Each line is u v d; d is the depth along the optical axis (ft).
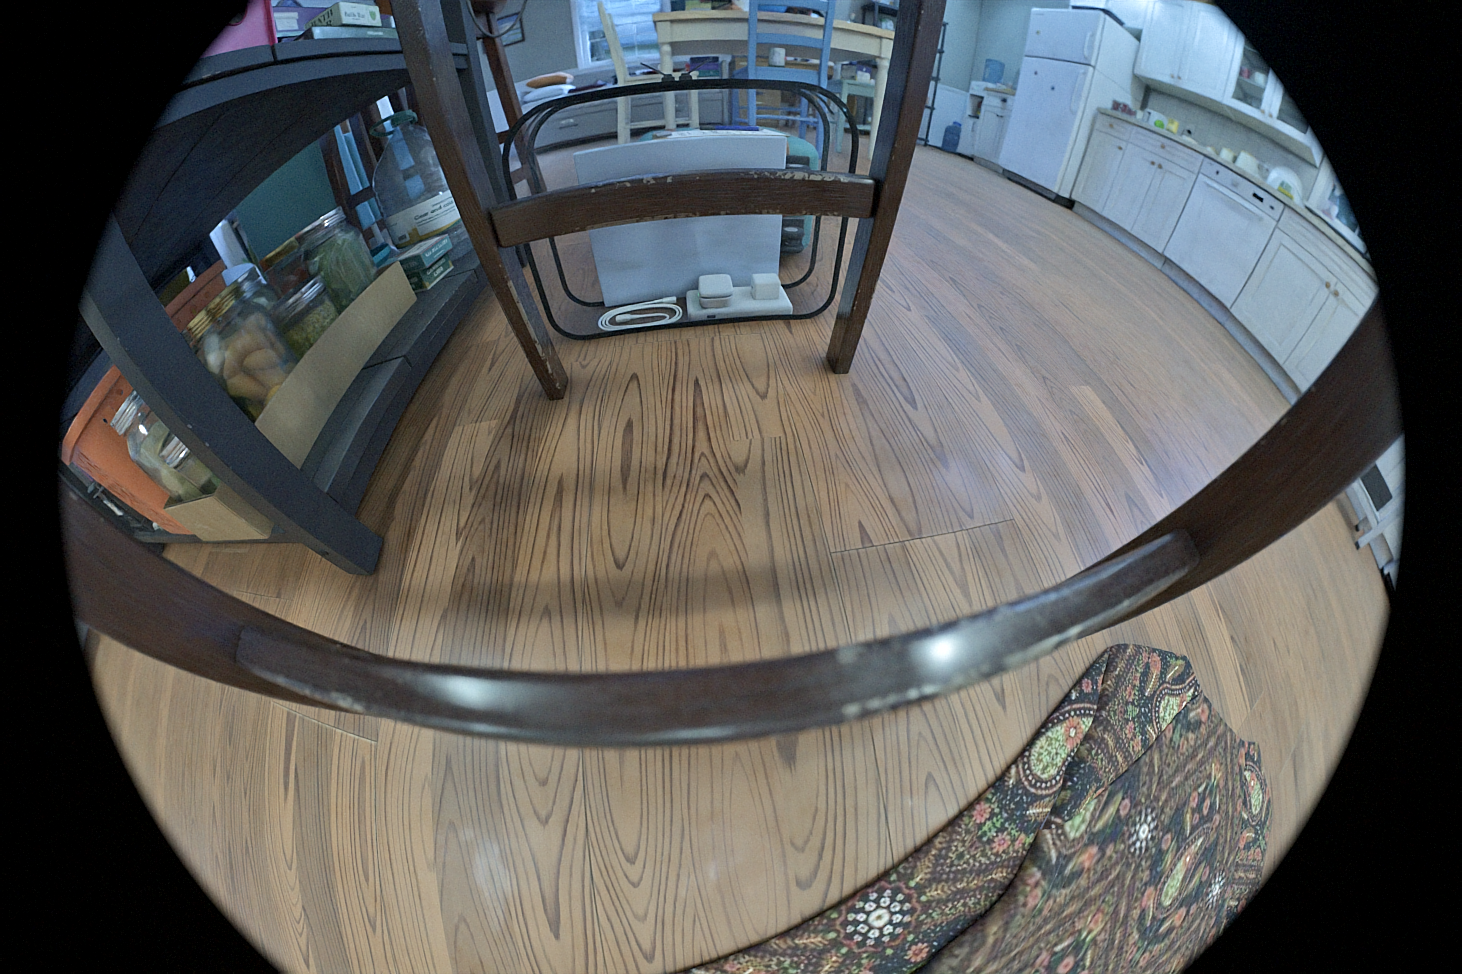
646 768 0.641
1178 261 3.621
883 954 0.336
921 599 0.856
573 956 0.345
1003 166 7.128
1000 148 7.720
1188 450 1.161
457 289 1.374
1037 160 5.913
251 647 0.192
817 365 1.388
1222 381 1.717
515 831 0.521
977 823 0.496
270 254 0.687
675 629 0.830
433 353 1.262
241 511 0.505
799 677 0.236
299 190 2.234
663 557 0.939
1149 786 0.411
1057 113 4.583
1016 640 0.238
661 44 3.443
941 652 0.240
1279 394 1.961
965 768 0.600
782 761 0.652
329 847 0.340
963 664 0.233
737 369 1.371
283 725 0.509
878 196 0.783
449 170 0.553
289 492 0.564
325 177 2.326
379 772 0.531
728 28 3.331
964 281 1.974
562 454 1.141
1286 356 1.775
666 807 0.591
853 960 0.337
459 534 0.965
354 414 0.882
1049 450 1.145
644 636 0.819
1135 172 3.726
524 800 0.570
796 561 0.930
